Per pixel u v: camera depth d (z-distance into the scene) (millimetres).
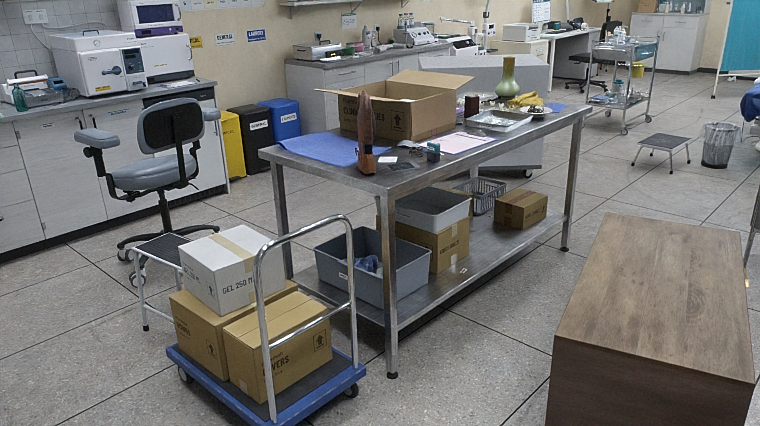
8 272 3492
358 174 2241
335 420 2270
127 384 2503
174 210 4344
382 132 2703
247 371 2104
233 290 2198
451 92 2742
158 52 4187
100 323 2951
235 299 2216
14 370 2614
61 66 3896
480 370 2528
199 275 2228
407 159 2402
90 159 3784
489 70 4392
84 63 3651
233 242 2336
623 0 9616
